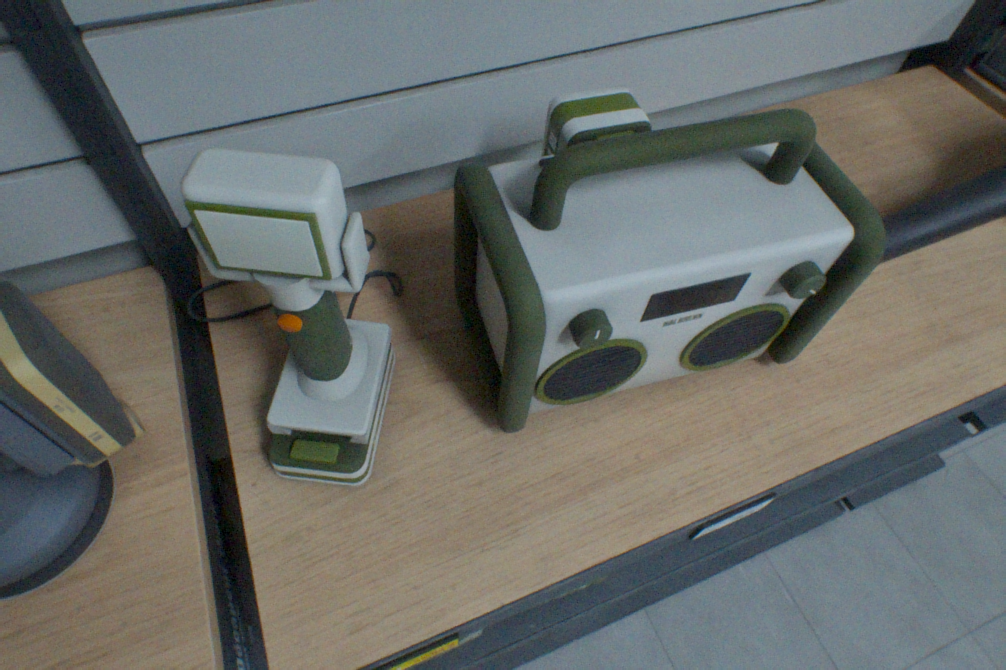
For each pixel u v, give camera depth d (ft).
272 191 0.959
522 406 1.476
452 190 2.193
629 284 1.268
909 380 1.788
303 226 0.974
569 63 1.968
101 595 1.401
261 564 1.449
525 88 1.980
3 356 1.108
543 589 1.430
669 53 2.098
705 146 1.257
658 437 1.663
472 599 1.417
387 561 1.460
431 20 1.675
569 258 1.291
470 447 1.632
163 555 1.454
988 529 4.478
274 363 1.764
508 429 1.573
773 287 1.446
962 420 3.212
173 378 1.727
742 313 1.489
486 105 1.974
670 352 1.580
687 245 1.322
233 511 2.492
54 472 1.315
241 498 1.537
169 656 1.335
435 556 1.470
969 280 2.016
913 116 2.518
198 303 2.056
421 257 2.009
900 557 4.347
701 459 1.630
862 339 1.868
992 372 1.812
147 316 1.845
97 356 1.761
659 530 1.519
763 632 4.045
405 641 1.363
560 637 3.618
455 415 1.685
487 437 1.650
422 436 1.647
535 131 2.144
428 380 1.746
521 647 3.583
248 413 1.672
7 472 1.290
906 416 1.720
